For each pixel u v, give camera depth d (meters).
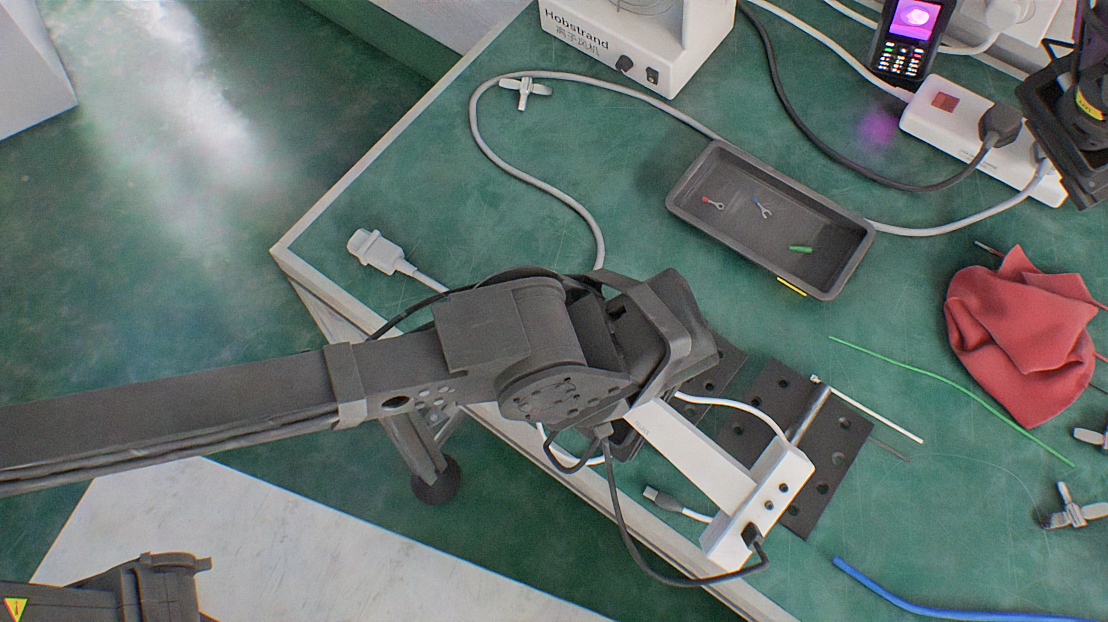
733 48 1.060
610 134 1.006
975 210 0.947
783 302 0.902
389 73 2.028
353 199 0.973
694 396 0.851
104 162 1.930
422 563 0.933
